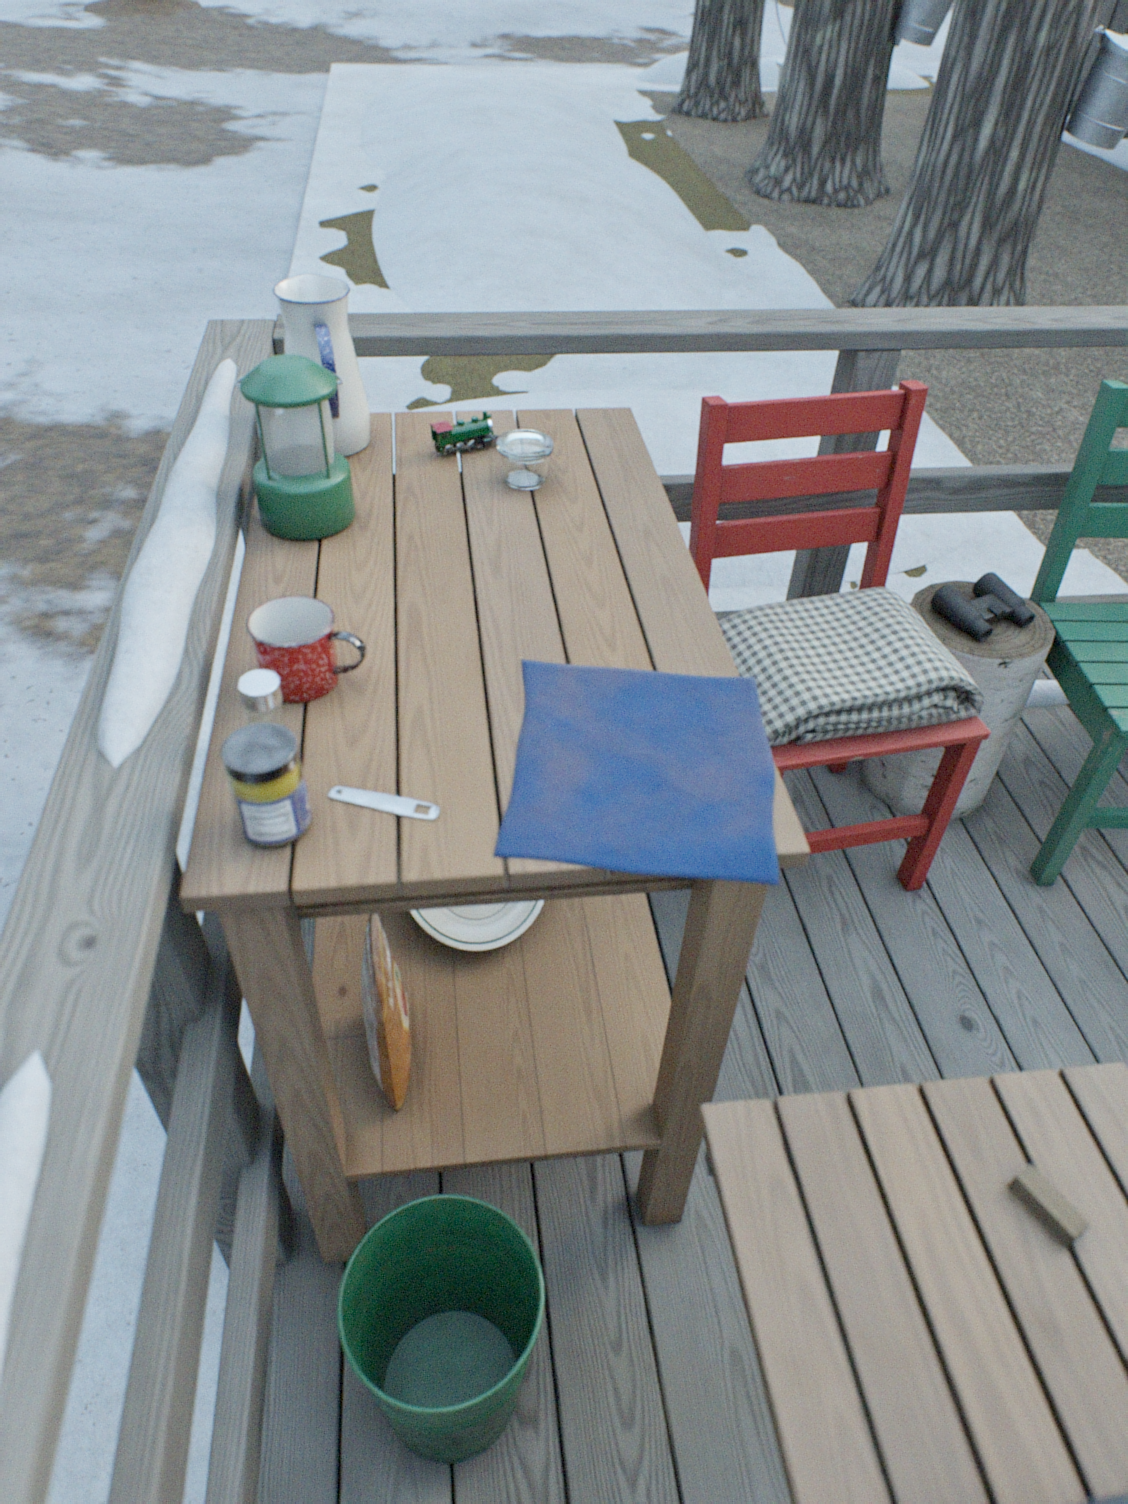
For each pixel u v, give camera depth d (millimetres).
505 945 1628
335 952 1607
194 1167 972
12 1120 694
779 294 4714
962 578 2985
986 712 2043
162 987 1043
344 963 1592
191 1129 999
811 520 1950
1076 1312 768
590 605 1258
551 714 1101
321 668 1086
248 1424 1106
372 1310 1319
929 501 2103
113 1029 760
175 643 1091
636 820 991
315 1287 1499
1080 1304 773
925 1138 866
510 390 3838
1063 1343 752
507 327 1811
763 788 1029
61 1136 698
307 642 1051
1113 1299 776
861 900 2074
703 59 7218
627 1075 1468
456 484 1469
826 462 1886
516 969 1595
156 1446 807
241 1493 1060
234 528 1305
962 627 2001
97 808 924
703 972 1136
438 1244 1351
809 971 1942
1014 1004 1903
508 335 1789
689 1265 1540
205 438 1419
